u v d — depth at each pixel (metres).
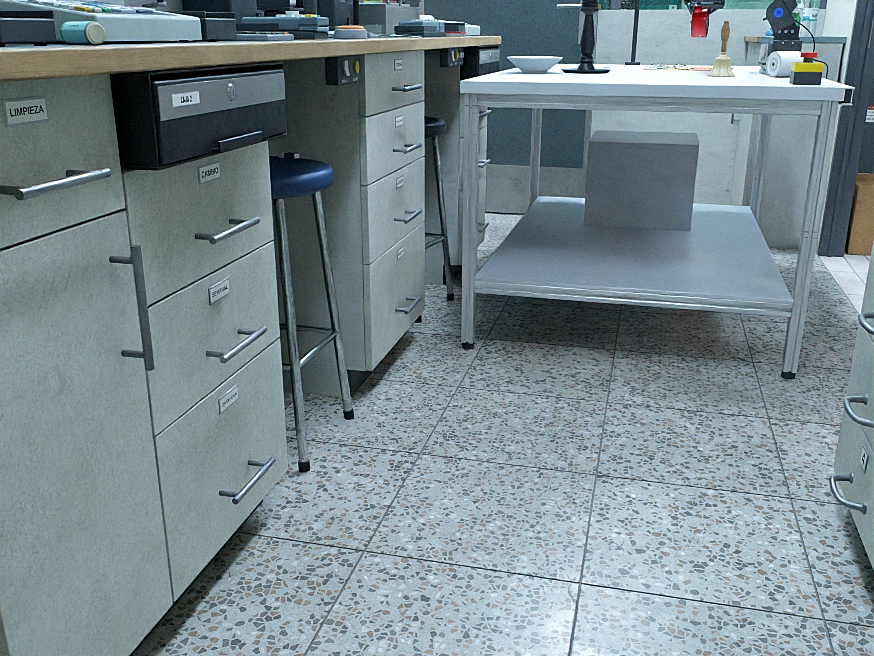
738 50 4.150
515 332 2.746
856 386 1.602
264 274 1.533
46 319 0.977
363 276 2.136
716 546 1.607
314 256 2.148
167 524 1.276
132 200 1.121
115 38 1.108
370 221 2.098
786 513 1.718
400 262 2.388
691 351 2.588
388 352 2.560
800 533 1.654
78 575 1.075
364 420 2.123
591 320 2.863
